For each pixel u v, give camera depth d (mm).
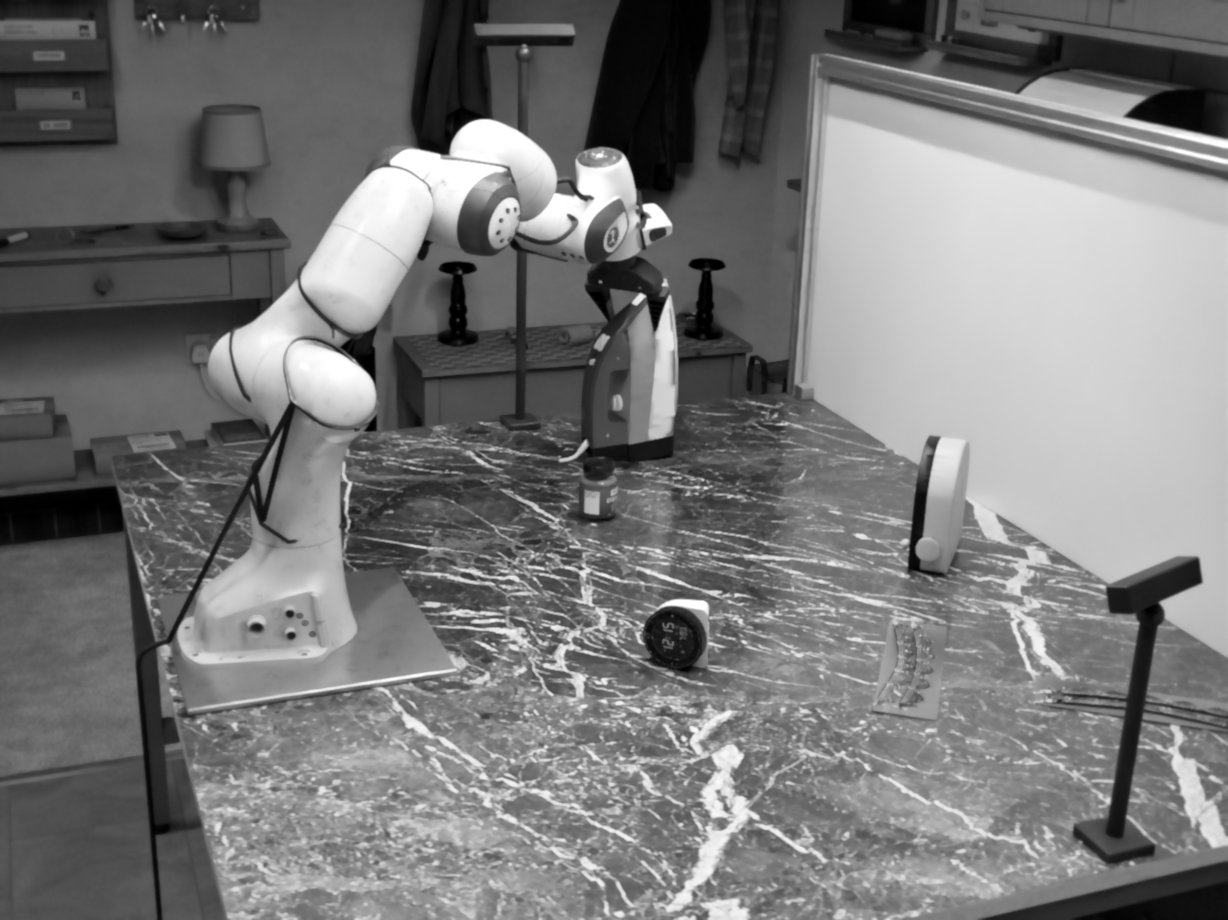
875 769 1758
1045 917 1590
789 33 4463
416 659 1958
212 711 1835
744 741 1808
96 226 3957
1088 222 2216
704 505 2498
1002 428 2460
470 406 4136
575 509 2467
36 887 2692
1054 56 3313
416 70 4062
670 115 4304
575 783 1713
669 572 2249
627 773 1736
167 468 2586
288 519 1909
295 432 1838
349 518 2406
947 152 2526
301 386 1815
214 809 1646
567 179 2253
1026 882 1564
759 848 1607
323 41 4046
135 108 3942
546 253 2395
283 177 4126
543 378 4182
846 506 2511
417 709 1857
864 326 2826
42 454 3889
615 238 2375
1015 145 2356
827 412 2964
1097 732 1851
